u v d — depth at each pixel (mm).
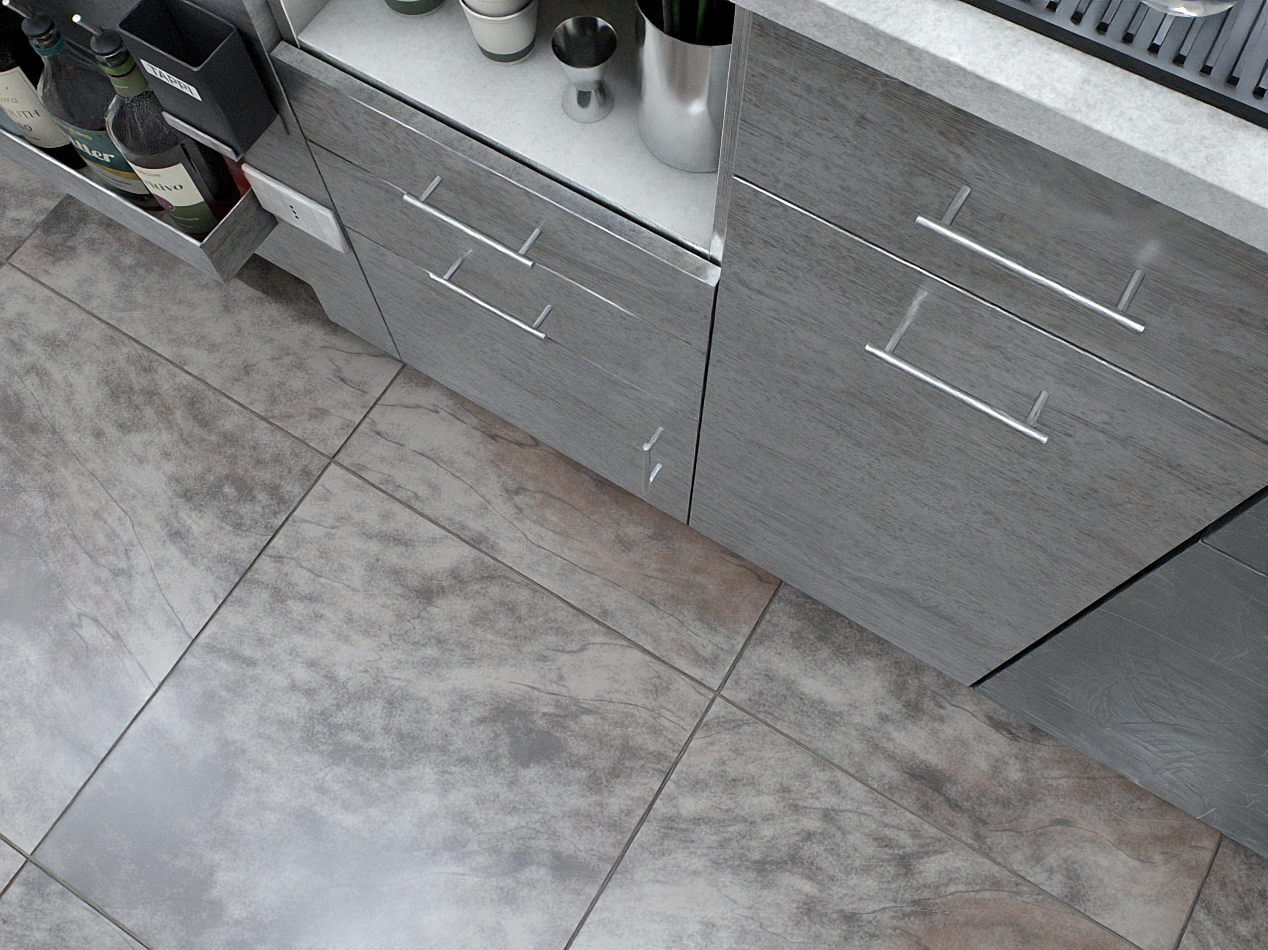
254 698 1392
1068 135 490
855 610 1281
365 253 1188
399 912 1301
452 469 1500
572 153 871
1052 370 693
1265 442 640
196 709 1387
